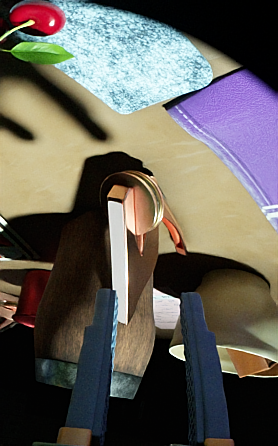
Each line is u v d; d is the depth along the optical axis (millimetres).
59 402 3184
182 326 171
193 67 101
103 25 92
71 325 318
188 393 144
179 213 274
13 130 214
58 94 165
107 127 189
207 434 117
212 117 134
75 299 317
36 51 95
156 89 130
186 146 181
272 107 104
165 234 323
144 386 2424
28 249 452
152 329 333
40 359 353
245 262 315
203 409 125
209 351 142
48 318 338
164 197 248
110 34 97
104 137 201
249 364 376
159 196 213
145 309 323
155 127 173
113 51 110
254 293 313
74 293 319
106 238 313
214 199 231
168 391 2468
